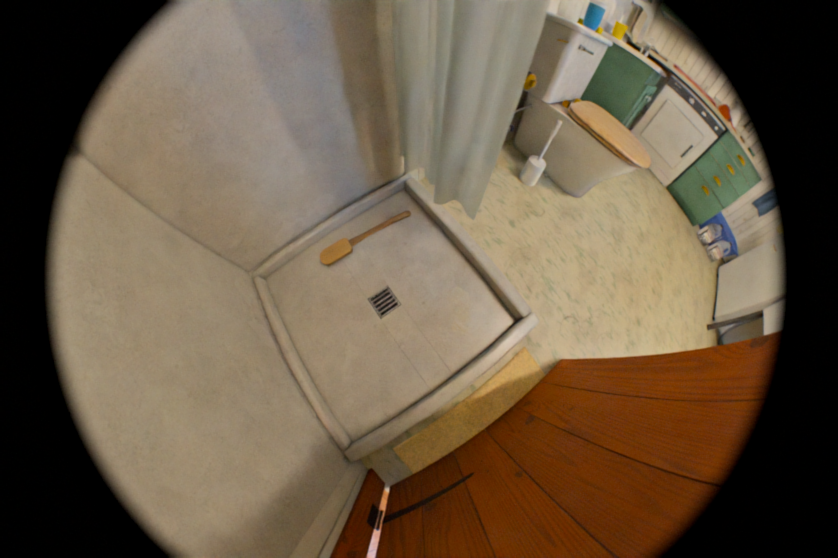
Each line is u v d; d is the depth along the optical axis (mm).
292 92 358
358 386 661
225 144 345
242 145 380
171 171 279
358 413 630
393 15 296
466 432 640
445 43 282
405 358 693
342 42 313
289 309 745
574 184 909
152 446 104
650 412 211
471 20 198
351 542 252
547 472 287
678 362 227
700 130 521
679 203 1048
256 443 301
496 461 427
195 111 233
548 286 819
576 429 341
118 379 105
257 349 527
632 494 116
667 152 899
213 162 354
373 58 390
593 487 181
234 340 448
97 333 93
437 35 281
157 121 177
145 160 206
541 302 797
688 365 197
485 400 677
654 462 129
